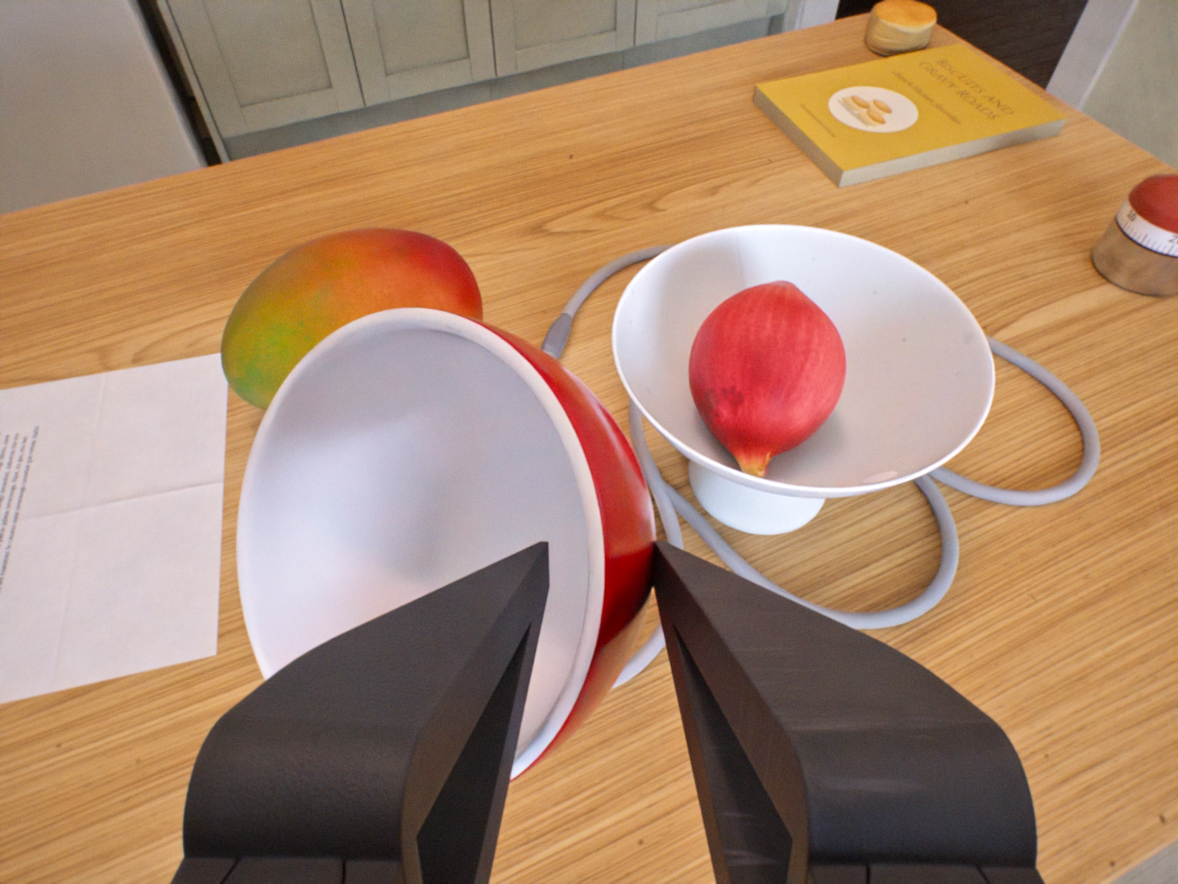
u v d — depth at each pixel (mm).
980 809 66
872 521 421
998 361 494
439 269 421
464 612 103
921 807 66
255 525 162
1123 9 1571
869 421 378
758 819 101
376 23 1988
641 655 366
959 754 68
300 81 2012
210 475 441
